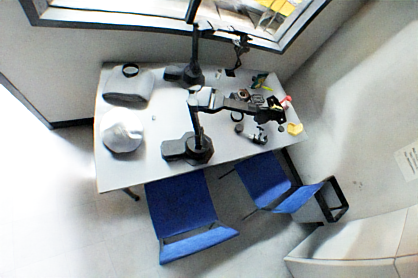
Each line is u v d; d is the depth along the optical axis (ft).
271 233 5.034
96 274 1.337
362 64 4.567
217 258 3.543
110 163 1.508
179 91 2.895
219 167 5.074
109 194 2.410
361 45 4.477
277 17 12.734
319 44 5.273
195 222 2.688
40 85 1.023
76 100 1.848
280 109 2.288
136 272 1.989
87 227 1.670
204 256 3.355
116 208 2.405
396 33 3.761
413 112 3.843
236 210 4.719
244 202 5.039
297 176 6.850
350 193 5.355
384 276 2.417
